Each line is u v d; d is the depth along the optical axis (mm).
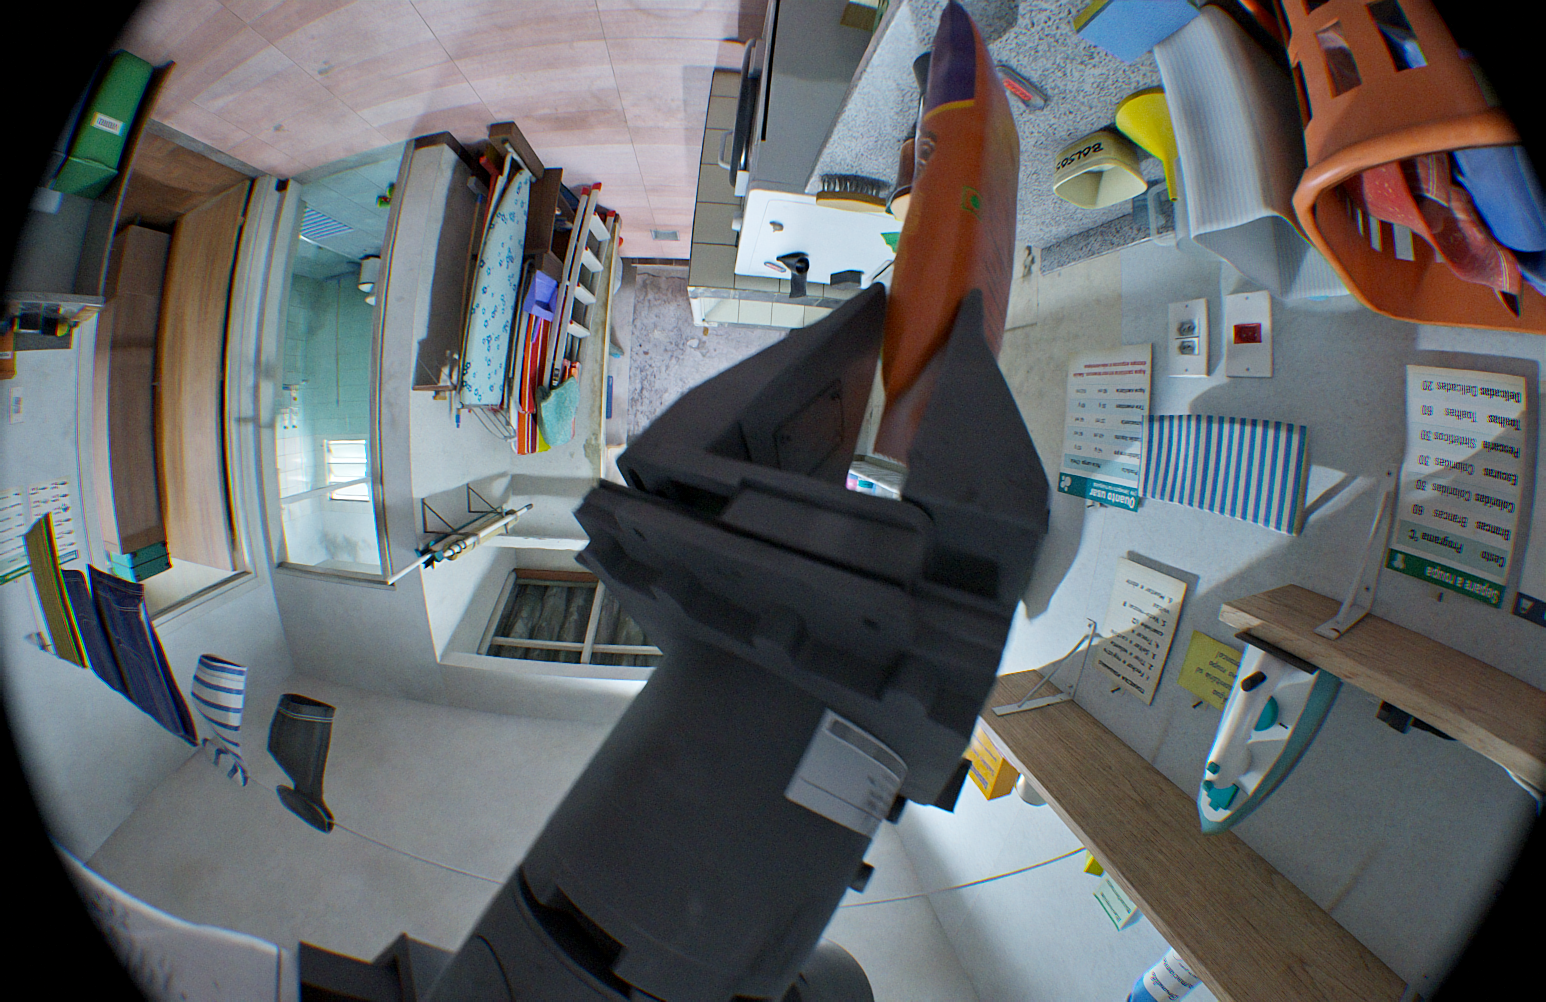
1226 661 431
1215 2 131
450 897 855
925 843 1208
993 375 77
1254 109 155
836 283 1297
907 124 494
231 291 1148
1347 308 250
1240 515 405
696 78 1279
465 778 1381
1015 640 944
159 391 947
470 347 1594
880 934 992
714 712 67
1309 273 243
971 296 103
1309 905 169
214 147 564
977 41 105
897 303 116
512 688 1831
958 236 108
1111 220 622
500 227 1561
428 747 1476
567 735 1801
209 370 1069
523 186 1639
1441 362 134
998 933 761
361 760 1246
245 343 1189
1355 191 119
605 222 2518
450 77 982
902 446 125
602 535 81
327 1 361
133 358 724
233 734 276
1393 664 141
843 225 940
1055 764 568
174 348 948
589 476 2808
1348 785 200
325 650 1609
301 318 2522
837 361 107
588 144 1684
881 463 1798
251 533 1344
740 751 63
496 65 1002
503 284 1739
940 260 109
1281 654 233
